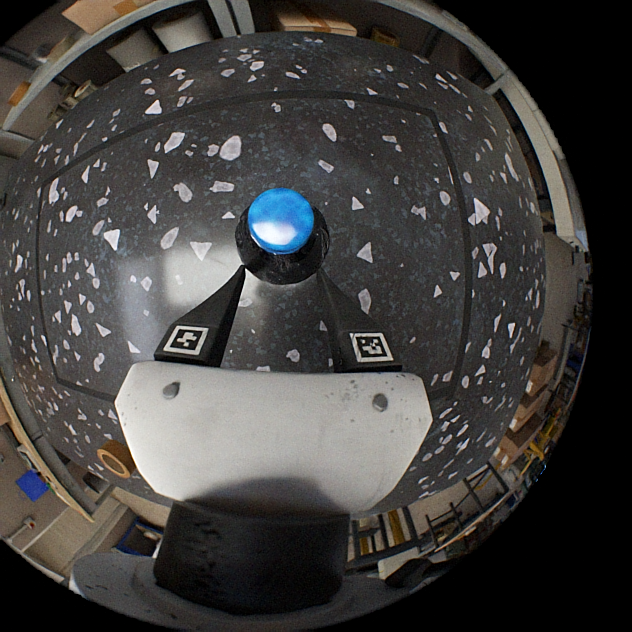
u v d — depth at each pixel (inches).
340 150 9.91
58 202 14.03
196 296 12.34
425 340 10.13
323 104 9.58
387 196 9.75
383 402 2.14
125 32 9.58
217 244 11.79
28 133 24.25
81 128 12.94
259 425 2.19
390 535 44.14
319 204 10.58
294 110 10.00
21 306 17.04
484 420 8.90
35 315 16.29
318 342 11.39
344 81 8.91
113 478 17.86
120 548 40.42
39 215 14.81
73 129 13.16
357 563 13.91
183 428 2.18
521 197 6.04
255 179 11.01
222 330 4.32
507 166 6.06
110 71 19.96
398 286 10.22
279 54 9.28
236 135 10.85
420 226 9.53
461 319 9.41
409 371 10.49
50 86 15.05
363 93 8.82
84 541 28.98
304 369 11.69
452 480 9.74
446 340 9.78
